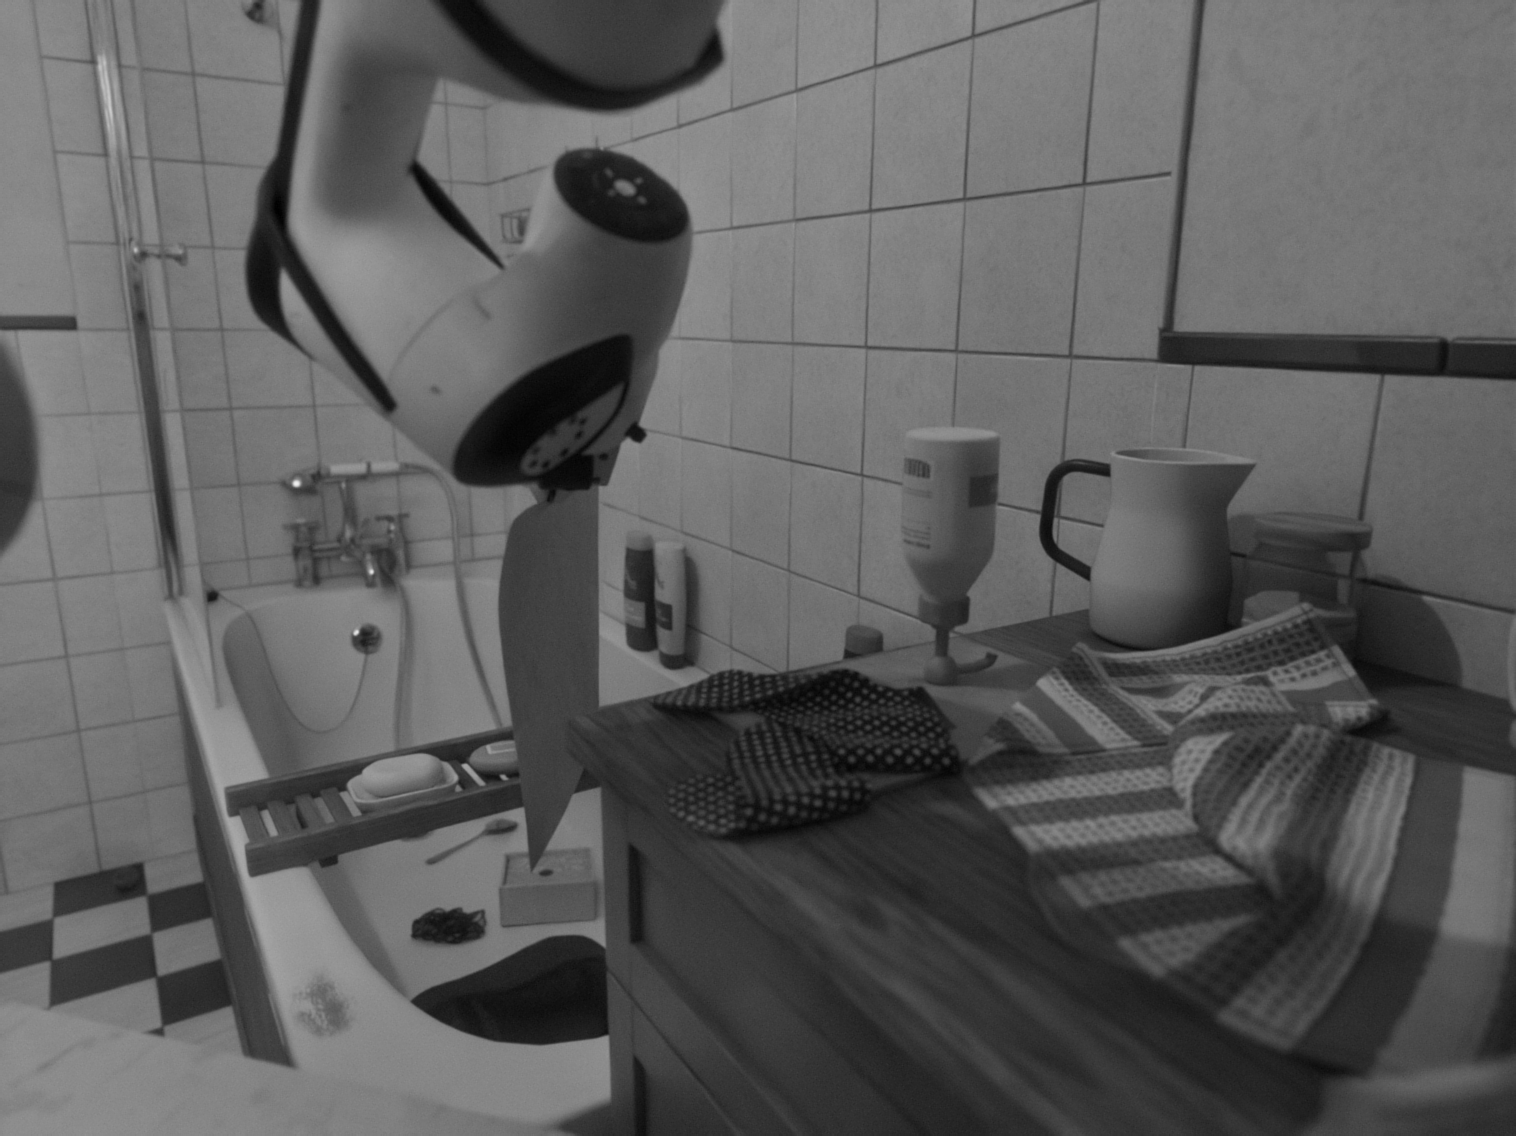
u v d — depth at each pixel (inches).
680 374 63.15
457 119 84.75
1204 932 16.48
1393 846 19.35
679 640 64.07
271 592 81.60
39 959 70.65
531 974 57.13
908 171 44.05
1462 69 26.74
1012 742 22.71
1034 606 40.99
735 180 55.34
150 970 69.60
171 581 78.36
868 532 49.34
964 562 25.79
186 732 79.69
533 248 19.04
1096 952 16.14
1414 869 18.54
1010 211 39.59
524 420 18.91
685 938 23.84
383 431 86.56
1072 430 38.35
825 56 47.77
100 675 78.91
